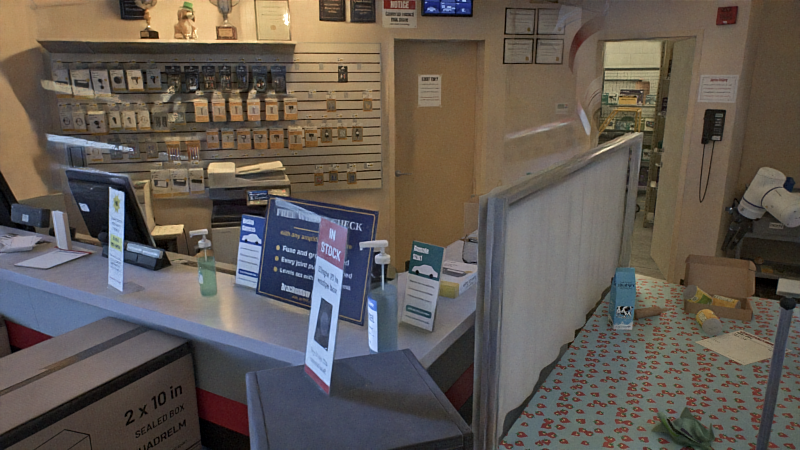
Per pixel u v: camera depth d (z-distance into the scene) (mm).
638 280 3069
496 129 5379
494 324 1451
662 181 5786
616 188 2840
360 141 4957
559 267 2106
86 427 1429
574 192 2170
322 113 4911
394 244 5384
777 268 5278
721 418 1833
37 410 1335
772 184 2263
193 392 1727
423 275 1458
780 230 5029
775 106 5193
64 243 2146
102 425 1468
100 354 1605
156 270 1923
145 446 1596
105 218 2339
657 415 1851
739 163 5368
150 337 1707
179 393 1679
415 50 5138
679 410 1878
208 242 1663
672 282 5211
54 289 1816
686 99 5046
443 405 975
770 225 5051
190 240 4904
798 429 1775
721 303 2607
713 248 4935
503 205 1369
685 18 4744
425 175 5451
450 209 5604
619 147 2503
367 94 4970
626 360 2208
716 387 2015
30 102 4264
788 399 1939
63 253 2090
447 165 5484
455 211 5623
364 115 5008
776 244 5430
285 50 4611
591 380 2064
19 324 2233
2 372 1507
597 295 2769
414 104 5256
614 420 1825
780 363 1165
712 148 4770
